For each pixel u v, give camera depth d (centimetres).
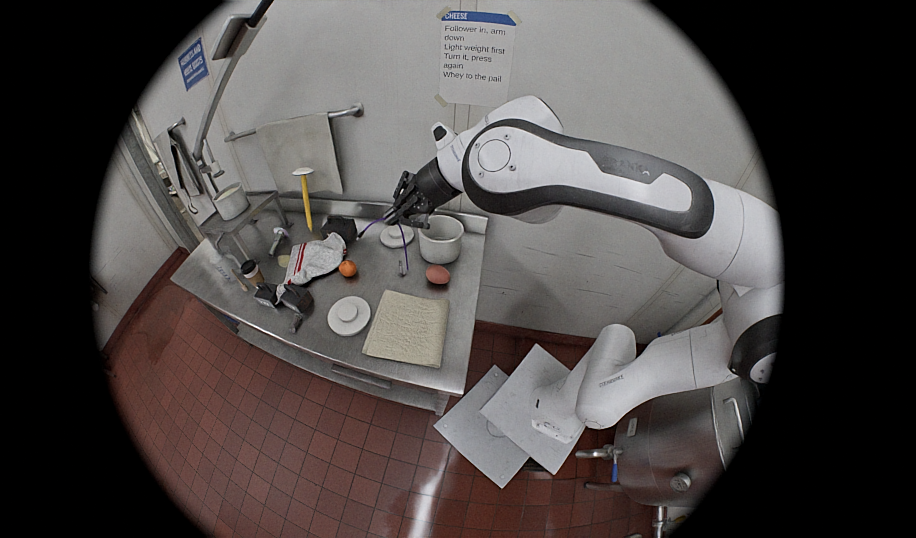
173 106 55.5
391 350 57.0
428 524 73.6
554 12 29.9
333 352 56.2
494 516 75.8
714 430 25.5
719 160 36.3
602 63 36.3
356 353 56.5
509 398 66.2
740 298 12.5
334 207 95.6
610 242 80.3
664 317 102.3
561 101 49.6
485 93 54.2
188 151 81.2
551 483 85.1
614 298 102.8
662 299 92.8
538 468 92.4
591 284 100.2
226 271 74.2
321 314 63.9
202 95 54.7
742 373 10.2
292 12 34.6
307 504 73.2
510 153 17.0
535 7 30.4
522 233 89.7
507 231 90.9
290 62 49.7
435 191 34.5
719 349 16.1
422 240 74.4
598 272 93.6
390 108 62.9
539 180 16.9
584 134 54.6
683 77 26.5
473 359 138.8
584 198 15.7
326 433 103.4
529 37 37.9
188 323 136.9
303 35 42.2
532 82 48.0
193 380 105.4
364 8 36.5
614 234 77.0
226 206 66.2
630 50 29.6
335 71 53.5
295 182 84.2
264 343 116.9
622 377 30.5
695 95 27.9
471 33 40.7
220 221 70.5
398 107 62.3
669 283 83.8
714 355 16.8
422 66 50.9
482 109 58.3
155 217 149.2
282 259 79.1
